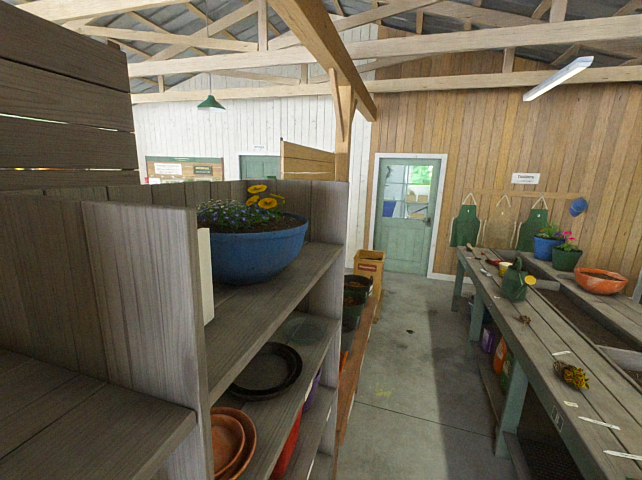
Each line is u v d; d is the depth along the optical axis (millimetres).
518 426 1874
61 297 372
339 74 2457
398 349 3004
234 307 590
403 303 4056
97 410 335
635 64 3334
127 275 327
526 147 4231
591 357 1507
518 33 2261
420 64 4408
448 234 4810
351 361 2028
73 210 331
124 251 321
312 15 1630
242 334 496
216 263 607
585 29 2140
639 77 2975
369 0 3580
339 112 2611
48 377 384
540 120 4114
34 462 275
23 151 560
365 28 4527
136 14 3693
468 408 2278
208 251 510
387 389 2449
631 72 2985
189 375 332
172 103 5853
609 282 2216
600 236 4193
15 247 379
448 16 3358
